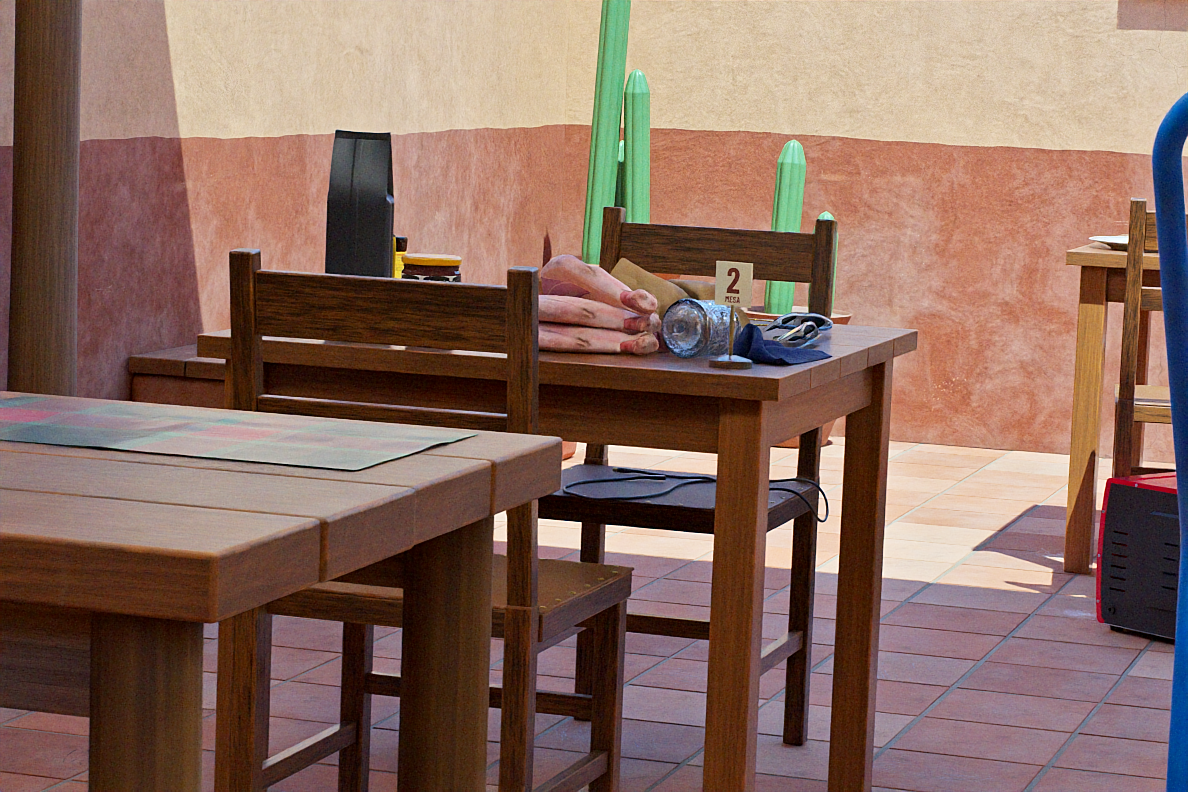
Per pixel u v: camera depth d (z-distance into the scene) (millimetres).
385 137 4402
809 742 5264
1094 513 7123
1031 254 9234
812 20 9379
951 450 9252
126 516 1879
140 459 2127
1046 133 9186
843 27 9350
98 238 6731
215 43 7220
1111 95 9114
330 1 7843
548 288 4329
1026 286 9249
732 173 9504
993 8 9200
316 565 1899
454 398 4246
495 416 3857
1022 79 9193
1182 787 2905
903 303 9373
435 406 4256
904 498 8209
